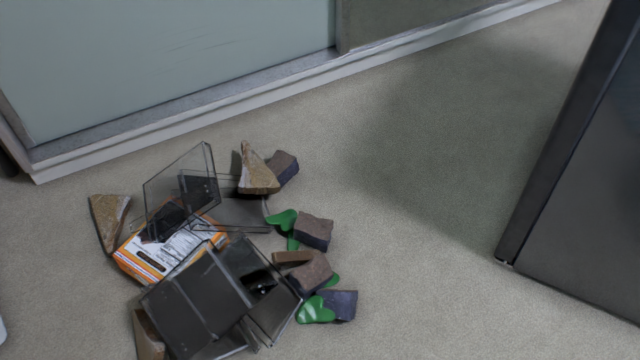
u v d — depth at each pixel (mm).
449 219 1332
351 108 1524
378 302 1219
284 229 1286
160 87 1369
